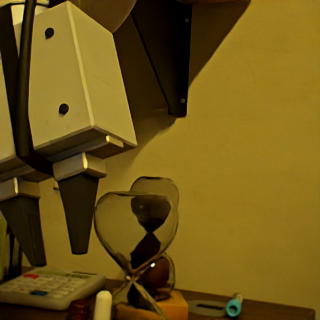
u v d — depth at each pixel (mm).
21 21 425
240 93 906
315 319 838
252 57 904
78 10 416
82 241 392
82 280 834
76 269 988
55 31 405
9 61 413
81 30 409
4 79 412
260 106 893
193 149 928
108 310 474
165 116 950
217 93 920
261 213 879
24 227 404
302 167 862
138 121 967
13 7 429
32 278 837
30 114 397
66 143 392
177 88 932
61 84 393
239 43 914
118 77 439
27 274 854
